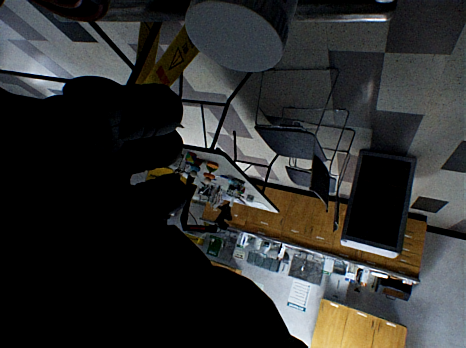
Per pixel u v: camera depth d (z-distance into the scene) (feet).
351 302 15.264
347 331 13.984
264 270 17.117
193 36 0.846
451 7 4.362
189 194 8.352
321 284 15.968
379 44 5.379
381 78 6.194
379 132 8.235
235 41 0.812
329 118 8.354
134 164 0.437
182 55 6.166
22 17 8.235
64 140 0.180
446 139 7.562
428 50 5.180
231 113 9.973
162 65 5.770
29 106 0.172
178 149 0.469
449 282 14.286
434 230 15.157
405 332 13.302
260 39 0.775
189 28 0.819
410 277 13.082
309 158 7.445
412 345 13.943
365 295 15.174
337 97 7.302
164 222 0.179
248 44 0.808
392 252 8.431
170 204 0.495
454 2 4.283
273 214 16.012
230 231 18.040
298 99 7.925
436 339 13.751
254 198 9.121
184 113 11.191
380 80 6.260
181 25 6.535
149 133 0.381
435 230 15.144
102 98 0.330
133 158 0.432
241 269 17.537
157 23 4.055
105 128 0.336
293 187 16.362
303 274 16.405
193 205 19.874
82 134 0.197
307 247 14.932
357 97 7.055
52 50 9.562
